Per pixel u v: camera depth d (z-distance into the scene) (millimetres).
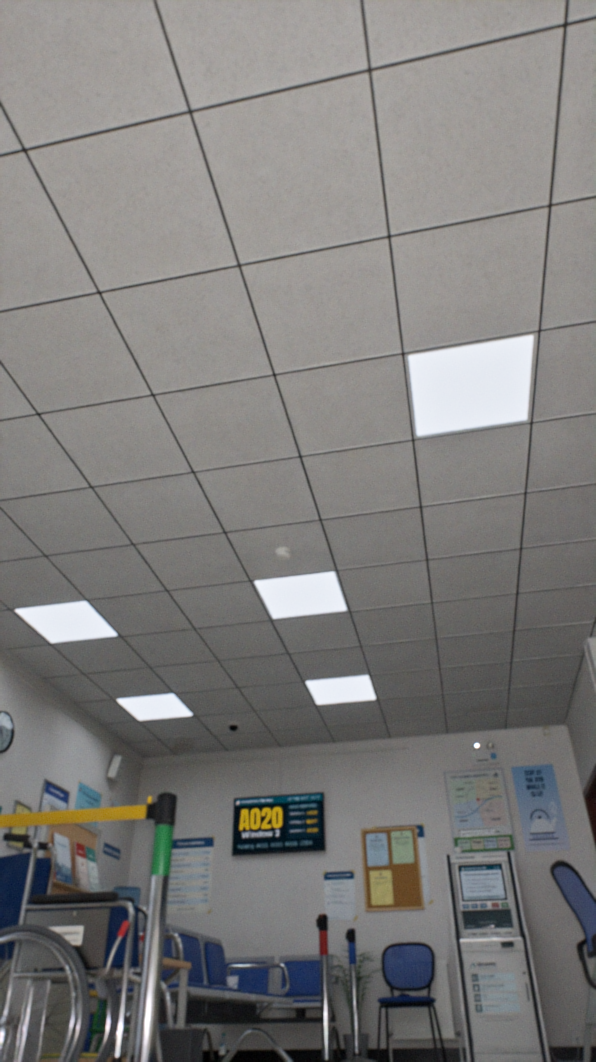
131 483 4007
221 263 2857
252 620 5384
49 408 3514
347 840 7180
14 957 2616
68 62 2254
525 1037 5542
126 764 7695
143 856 7506
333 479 4000
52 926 2656
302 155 2505
